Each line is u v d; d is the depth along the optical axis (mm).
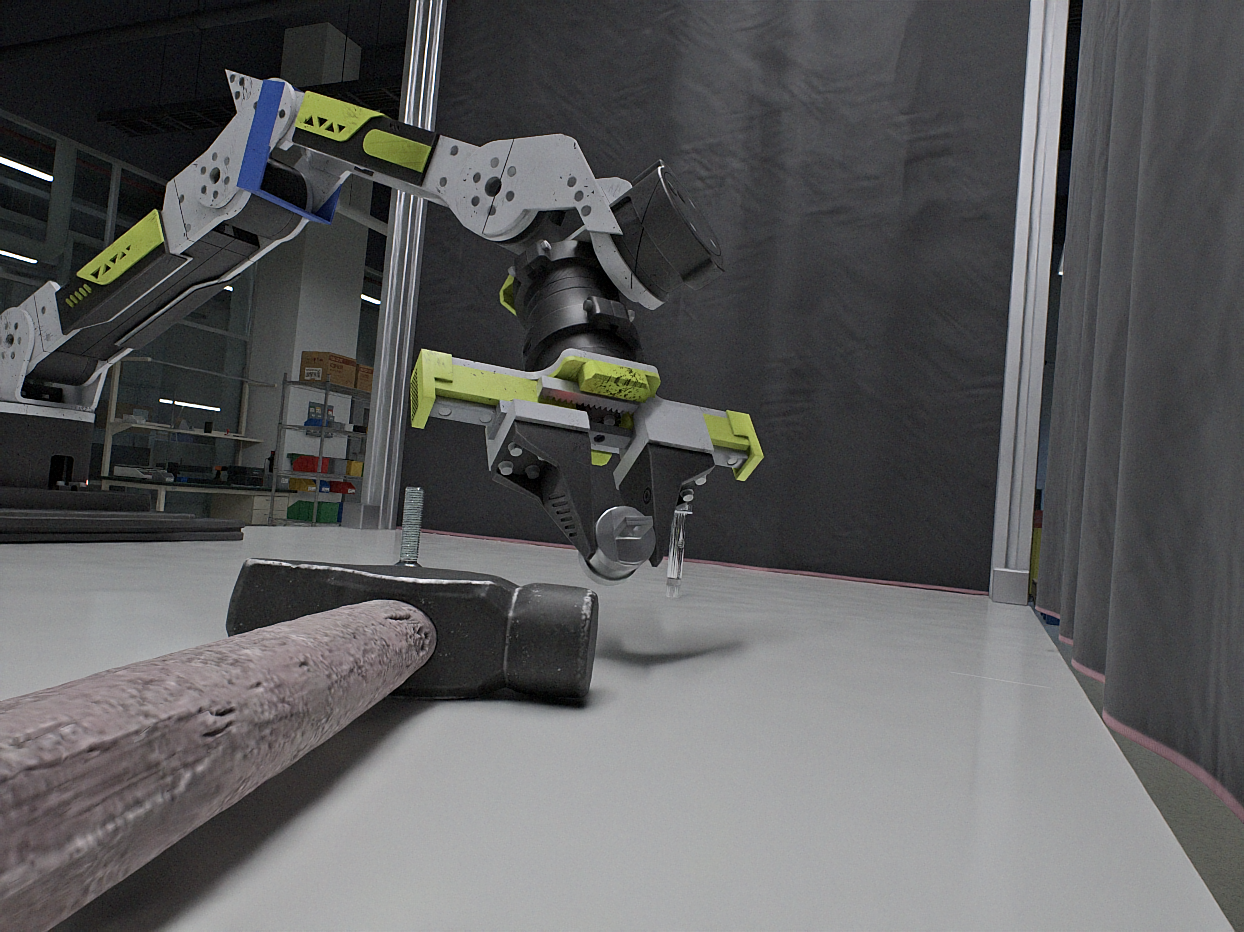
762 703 343
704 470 440
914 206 1092
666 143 1216
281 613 315
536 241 522
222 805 157
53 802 116
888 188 1101
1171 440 325
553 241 530
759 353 1144
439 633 301
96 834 122
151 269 654
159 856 165
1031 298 992
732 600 722
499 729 273
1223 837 2878
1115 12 645
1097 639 475
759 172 1170
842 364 1114
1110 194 515
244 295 8933
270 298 8798
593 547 394
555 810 207
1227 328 286
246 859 167
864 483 1086
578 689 309
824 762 268
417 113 1321
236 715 161
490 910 155
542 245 489
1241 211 279
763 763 261
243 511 7979
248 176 604
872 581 1076
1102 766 292
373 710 282
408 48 1336
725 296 1179
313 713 191
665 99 1223
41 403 736
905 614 731
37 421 727
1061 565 815
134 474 7231
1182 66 342
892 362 1086
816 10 1150
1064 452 835
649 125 1236
